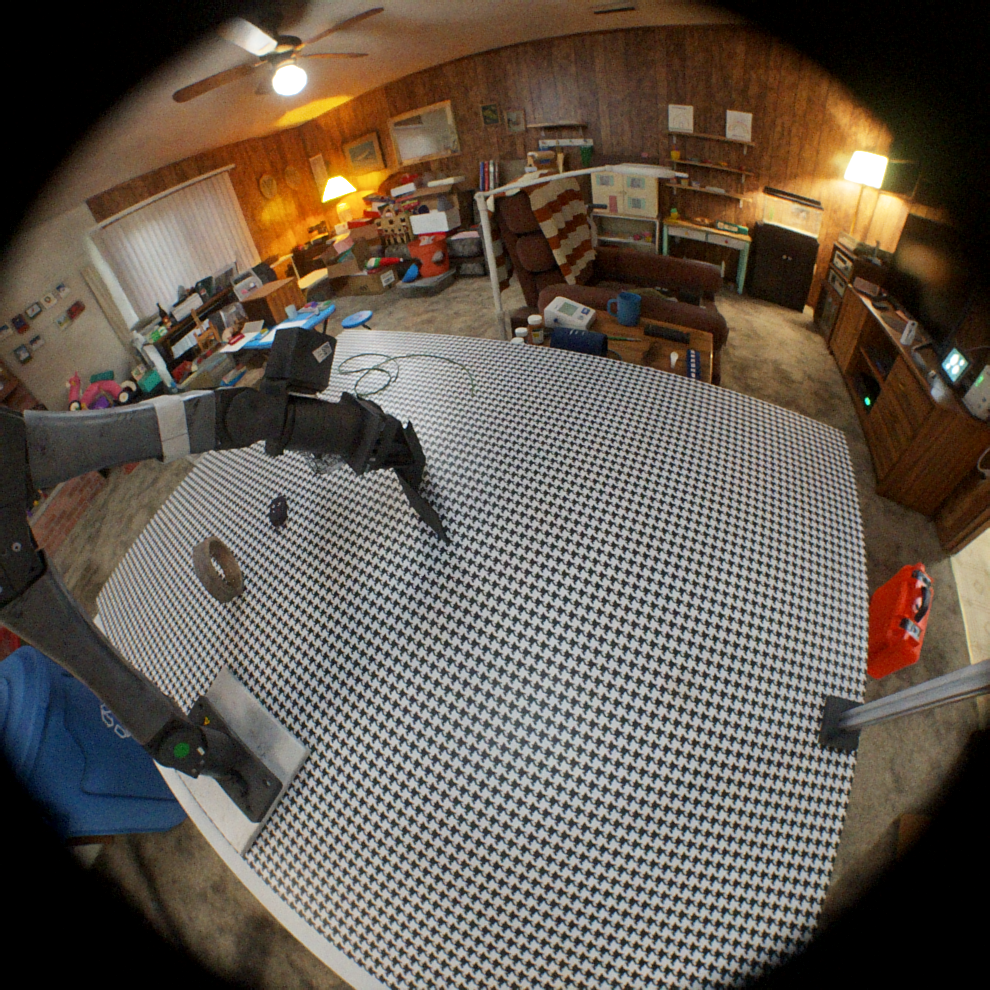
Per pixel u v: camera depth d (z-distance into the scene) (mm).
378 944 200
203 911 567
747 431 566
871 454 1360
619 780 303
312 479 642
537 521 519
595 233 1852
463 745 353
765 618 375
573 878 241
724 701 329
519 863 261
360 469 433
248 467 704
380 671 417
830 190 1605
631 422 614
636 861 241
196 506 661
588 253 1506
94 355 2263
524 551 493
